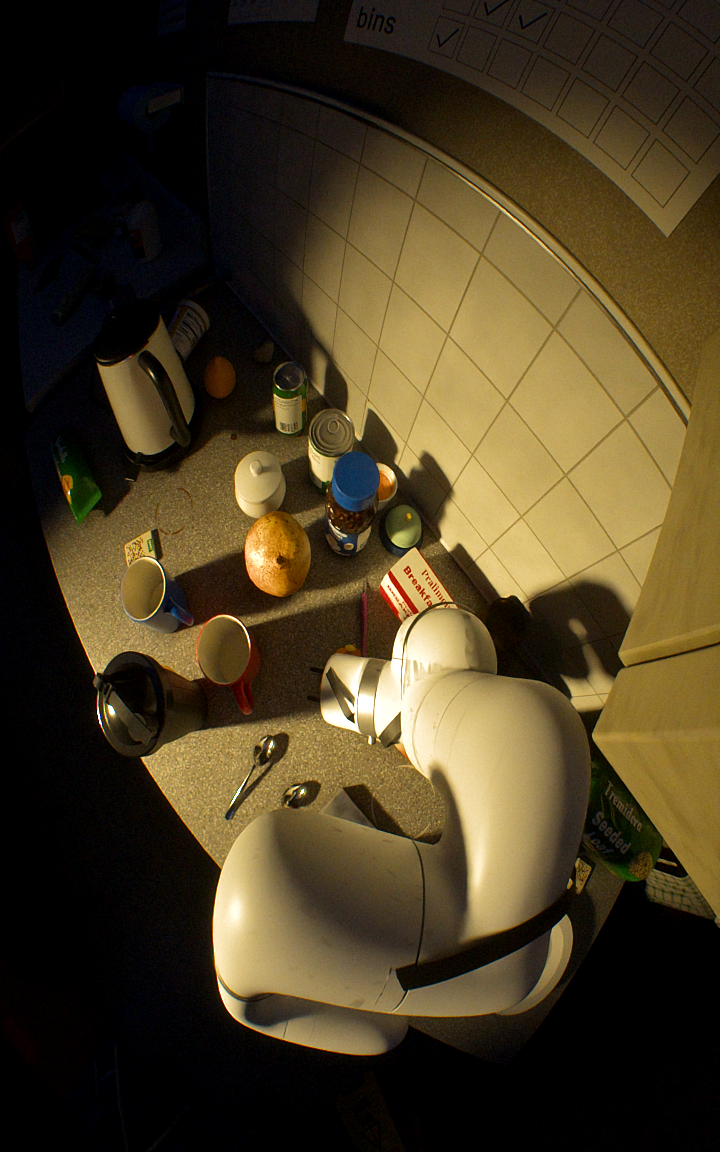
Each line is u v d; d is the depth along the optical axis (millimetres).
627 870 496
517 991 110
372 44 157
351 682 377
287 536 463
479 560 594
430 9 111
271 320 604
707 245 146
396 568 518
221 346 589
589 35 83
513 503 459
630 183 157
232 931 93
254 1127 484
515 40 114
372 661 386
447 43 137
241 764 444
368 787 498
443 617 281
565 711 153
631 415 275
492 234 257
